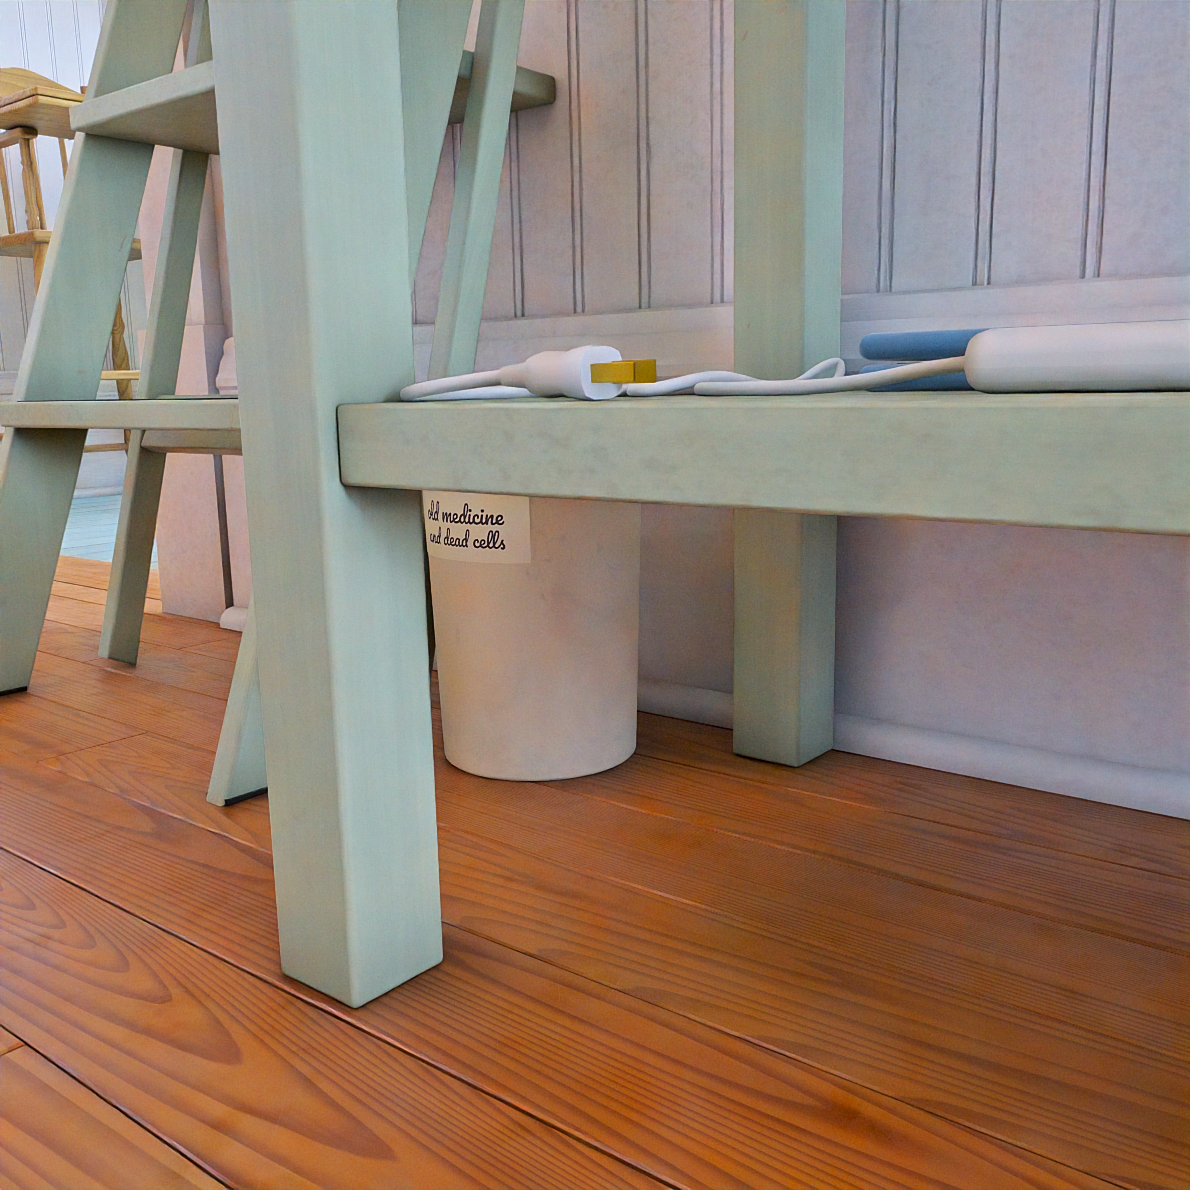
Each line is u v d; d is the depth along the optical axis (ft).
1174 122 2.061
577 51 2.842
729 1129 1.259
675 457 1.089
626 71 2.762
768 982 1.565
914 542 2.413
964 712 2.402
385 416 1.333
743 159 2.277
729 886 1.865
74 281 3.176
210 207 3.842
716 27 2.596
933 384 1.480
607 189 2.849
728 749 2.559
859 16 2.388
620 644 2.403
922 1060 1.379
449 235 2.649
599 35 2.795
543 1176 1.193
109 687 3.203
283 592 1.465
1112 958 1.612
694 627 2.800
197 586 4.111
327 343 1.370
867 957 1.628
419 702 1.545
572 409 1.158
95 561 5.527
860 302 2.453
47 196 8.724
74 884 1.932
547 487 1.195
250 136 1.367
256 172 1.370
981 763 2.338
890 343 1.504
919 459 0.939
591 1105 1.305
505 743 2.359
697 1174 1.188
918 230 2.380
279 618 1.479
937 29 2.294
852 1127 1.258
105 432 9.185
